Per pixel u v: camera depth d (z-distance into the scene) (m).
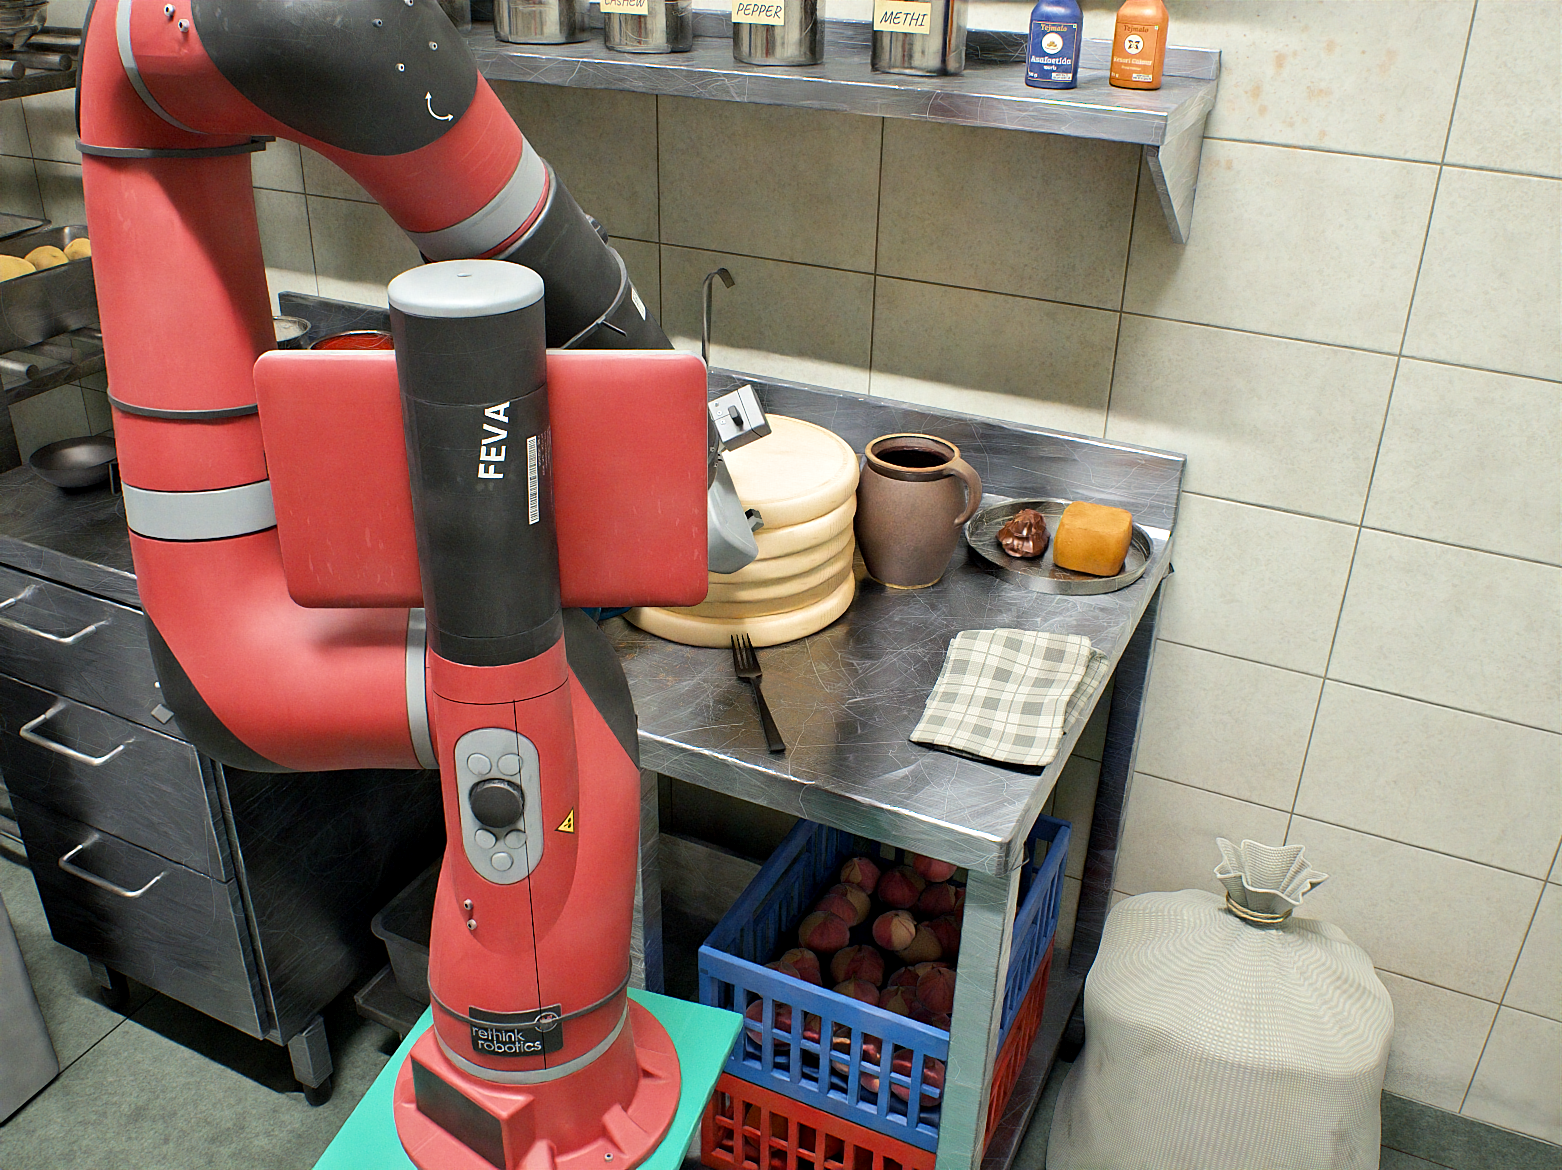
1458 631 1.537
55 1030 2.009
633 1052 0.998
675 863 2.061
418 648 0.870
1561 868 1.598
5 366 1.822
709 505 1.191
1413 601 1.546
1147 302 1.538
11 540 1.557
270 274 2.103
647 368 0.777
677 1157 0.965
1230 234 1.468
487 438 0.733
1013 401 1.659
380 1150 0.963
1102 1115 1.634
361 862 1.875
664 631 1.380
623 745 0.912
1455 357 1.419
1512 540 1.470
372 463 0.793
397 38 0.676
